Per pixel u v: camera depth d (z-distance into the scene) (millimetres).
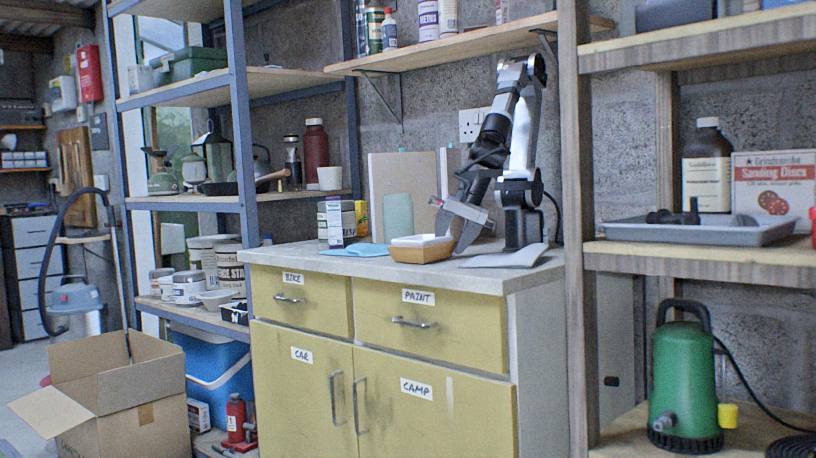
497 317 1148
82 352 2393
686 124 1348
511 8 1626
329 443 1557
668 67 1244
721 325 1340
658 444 1107
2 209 3920
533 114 1471
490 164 1342
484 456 1202
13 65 4389
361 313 1420
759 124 1249
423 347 1291
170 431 2143
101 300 3638
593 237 1097
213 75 1851
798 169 1031
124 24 3532
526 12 1594
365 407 1442
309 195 1948
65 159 3970
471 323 1193
